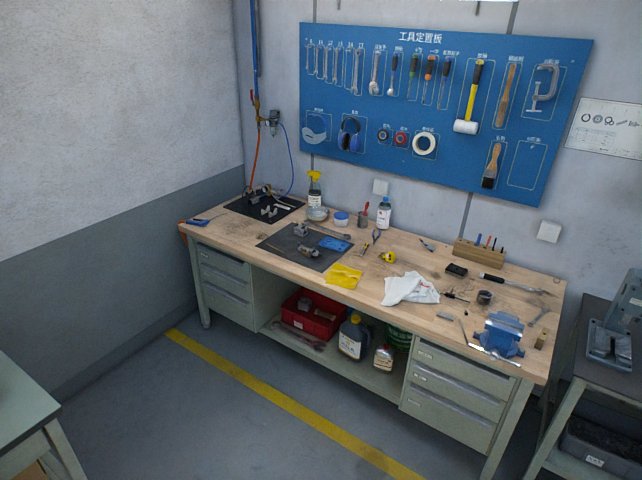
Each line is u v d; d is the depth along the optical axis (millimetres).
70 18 1701
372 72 2056
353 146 2212
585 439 1828
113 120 1994
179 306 2781
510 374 1552
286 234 2283
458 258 2119
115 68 1925
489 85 1785
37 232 1851
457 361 1654
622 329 1603
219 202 2807
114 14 1846
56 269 1978
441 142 2011
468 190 2039
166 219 2460
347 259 2082
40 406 1310
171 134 2305
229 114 2636
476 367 1613
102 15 1804
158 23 2037
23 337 1941
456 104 1896
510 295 1857
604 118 1631
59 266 1986
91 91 1864
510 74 1690
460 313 1738
